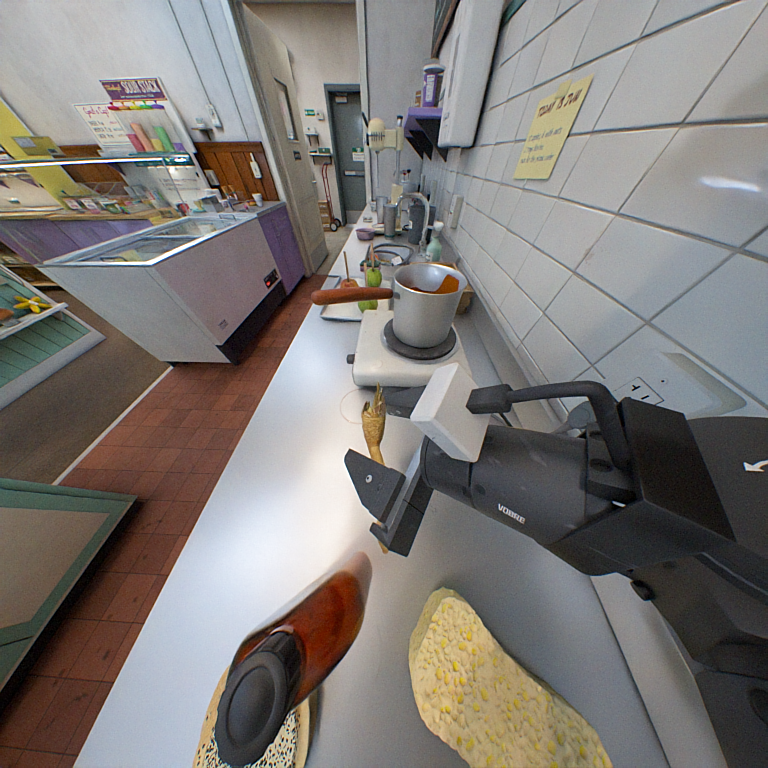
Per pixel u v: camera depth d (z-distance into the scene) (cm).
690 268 18.8
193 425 133.9
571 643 21.7
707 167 17.5
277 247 212.2
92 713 63.5
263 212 184.3
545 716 16.3
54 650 71.7
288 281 238.2
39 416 136.4
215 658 20.7
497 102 55.2
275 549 26.8
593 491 6.9
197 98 165.9
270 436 37.3
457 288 38.7
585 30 28.9
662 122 20.6
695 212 18.4
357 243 117.9
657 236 21.3
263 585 24.5
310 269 295.3
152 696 19.1
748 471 5.2
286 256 230.5
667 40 19.8
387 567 25.8
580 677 20.2
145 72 154.7
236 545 26.9
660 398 18.7
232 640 21.6
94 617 77.5
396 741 17.9
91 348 184.4
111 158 117.1
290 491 31.4
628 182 24.0
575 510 7.3
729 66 15.9
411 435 37.9
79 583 80.9
